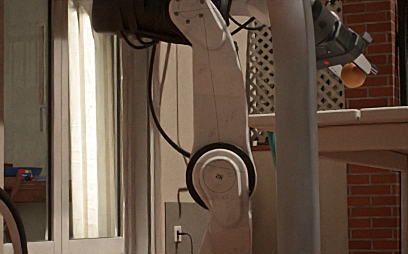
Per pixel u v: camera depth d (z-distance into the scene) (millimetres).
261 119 1744
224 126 2054
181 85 5510
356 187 6025
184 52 5568
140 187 5260
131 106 5279
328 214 6133
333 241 6107
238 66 2037
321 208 6153
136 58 5328
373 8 6068
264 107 6431
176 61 5465
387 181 5953
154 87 5272
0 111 3928
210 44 2036
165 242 5224
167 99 5337
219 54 2042
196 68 2047
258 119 1746
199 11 2043
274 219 6268
